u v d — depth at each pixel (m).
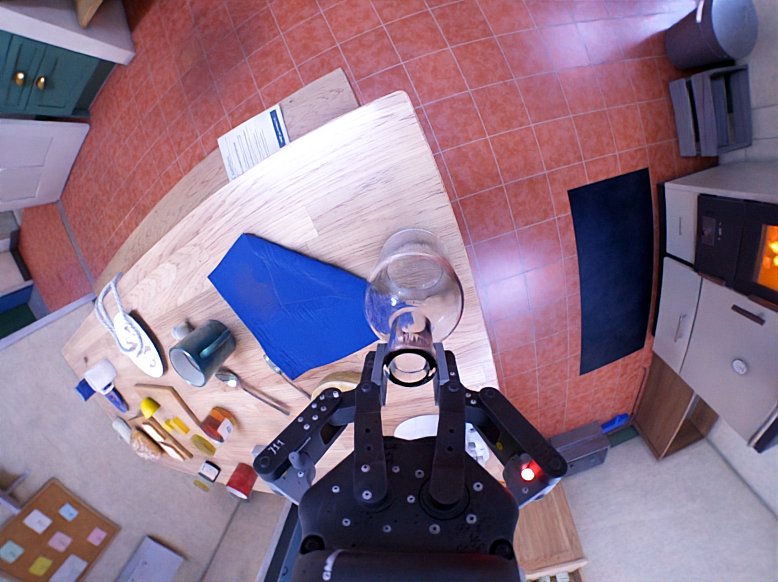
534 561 0.770
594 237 0.942
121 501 1.075
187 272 0.364
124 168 1.070
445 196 0.276
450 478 0.074
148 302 0.411
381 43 0.759
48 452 0.776
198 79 0.851
